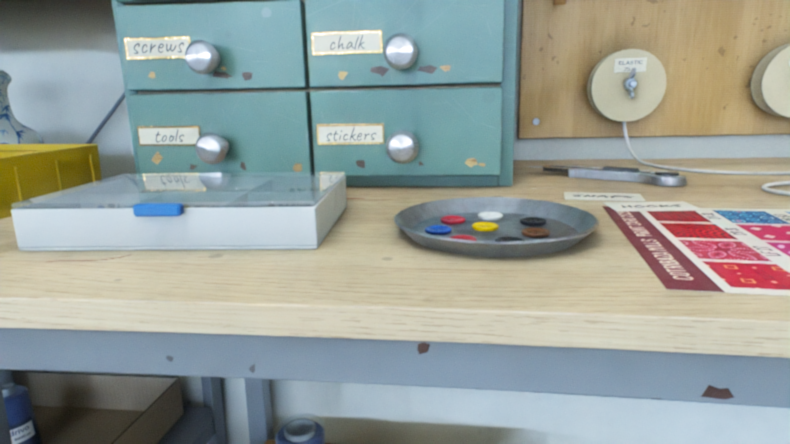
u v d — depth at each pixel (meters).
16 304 0.301
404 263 0.341
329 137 0.597
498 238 0.375
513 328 0.267
